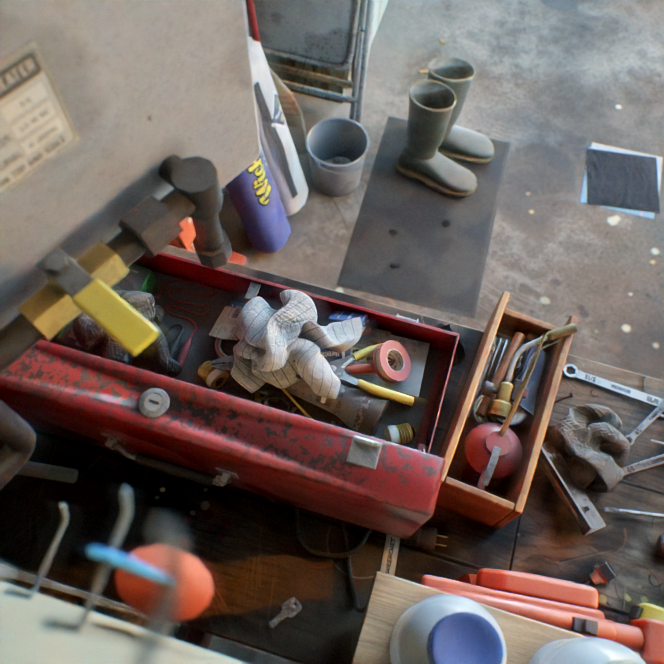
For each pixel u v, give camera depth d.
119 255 0.474
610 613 0.994
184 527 1.031
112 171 0.471
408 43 2.758
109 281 0.471
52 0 0.354
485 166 2.502
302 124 2.386
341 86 2.422
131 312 0.428
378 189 2.450
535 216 2.421
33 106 0.386
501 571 0.881
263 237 2.199
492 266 2.332
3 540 1.017
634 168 2.516
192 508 1.043
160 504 1.044
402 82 2.670
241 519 1.038
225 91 0.512
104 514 1.036
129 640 0.270
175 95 0.472
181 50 0.449
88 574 1.000
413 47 2.750
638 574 1.018
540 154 2.537
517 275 2.319
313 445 0.604
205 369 0.901
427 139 2.274
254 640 0.968
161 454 0.729
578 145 2.560
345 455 0.601
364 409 0.853
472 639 0.534
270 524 1.036
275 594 0.994
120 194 0.493
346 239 2.363
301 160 2.500
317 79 2.425
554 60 2.738
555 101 2.648
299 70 2.391
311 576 1.006
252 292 0.920
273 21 2.172
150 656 0.105
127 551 1.014
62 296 0.453
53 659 0.132
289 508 1.046
